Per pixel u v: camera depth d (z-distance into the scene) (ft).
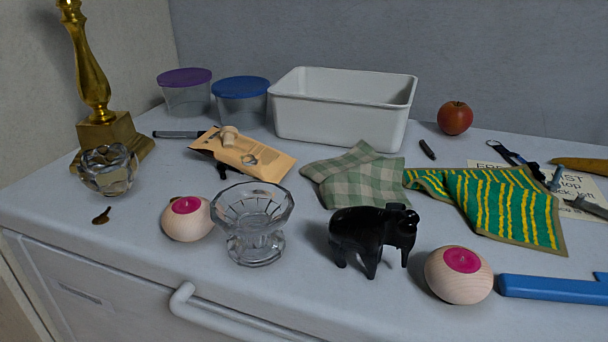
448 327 1.219
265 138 2.455
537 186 1.904
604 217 1.666
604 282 1.299
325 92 2.768
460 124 2.324
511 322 1.228
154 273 1.570
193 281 1.486
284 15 2.963
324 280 1.405
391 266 1.461
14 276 2.418
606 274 1.377
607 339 1.159
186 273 1.487
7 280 2.355
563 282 1.302
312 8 2.855
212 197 1.885
